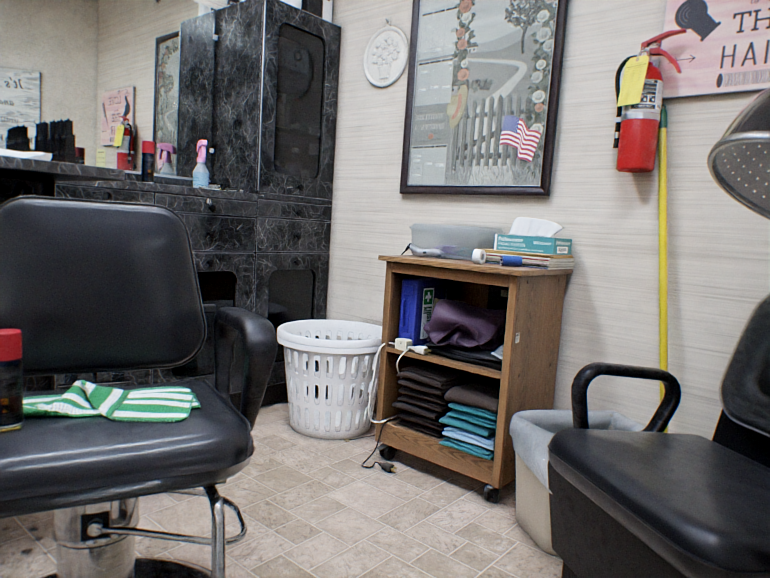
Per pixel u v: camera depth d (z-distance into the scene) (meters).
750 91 1.611
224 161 2.510
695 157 1.708
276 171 2.428
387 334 2.021
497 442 1.749
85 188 1.850
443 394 1.911
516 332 1.720
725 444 1.425
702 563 0.878
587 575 1.255
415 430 1.987
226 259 2.291
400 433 2.002
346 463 2.024
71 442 0.860
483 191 2.143
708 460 1.204
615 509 1.064
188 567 1.319
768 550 0.879
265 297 2.464
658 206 1.780
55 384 1.852
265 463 1.981
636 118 1.691
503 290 2.078
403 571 1.410
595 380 1.932
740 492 1.041
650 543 0.975
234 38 2.425
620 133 1.742
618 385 1.884
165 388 1.112
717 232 1.679
